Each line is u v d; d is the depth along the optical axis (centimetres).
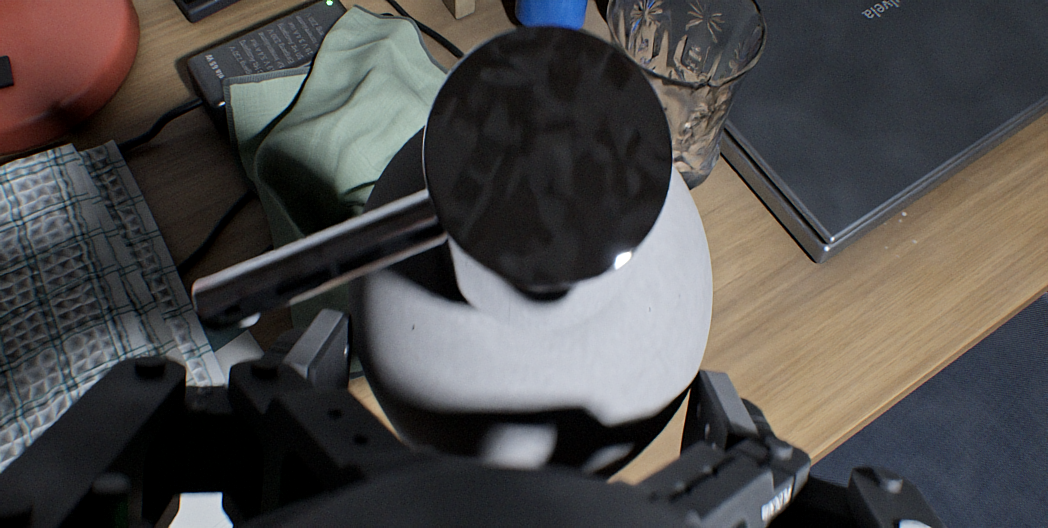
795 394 50.9
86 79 56.3
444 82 13.3
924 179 55.6
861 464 75.1
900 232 56.9
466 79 13.4
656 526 8.1
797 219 54.8
